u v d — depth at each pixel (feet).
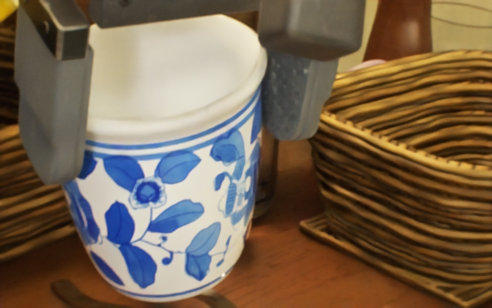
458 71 2.891
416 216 2.312
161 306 2.200
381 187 2.345
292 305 2.258
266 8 1.158
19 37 1.465
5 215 2.218
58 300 2.177
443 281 2.349
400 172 2.279
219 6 1.413
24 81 1.470
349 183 2.399
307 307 2.258
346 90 2.622
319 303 2.277
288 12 1.111
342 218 2.443
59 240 2.388
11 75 2.685
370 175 2.342
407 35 3.108
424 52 3.133
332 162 2.411
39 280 2.237
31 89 1.451
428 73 2.840
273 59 1.630
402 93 2.778
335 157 2.392
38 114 1.443
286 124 1.622
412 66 2.783
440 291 2.329
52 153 1.435
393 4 3.107
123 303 2.194
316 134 2.417
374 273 2.417
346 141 2.352
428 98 2.830
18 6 1.458
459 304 2.300
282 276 2.362
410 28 3.107
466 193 2.224
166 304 2.209
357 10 1.132
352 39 1.129
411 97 2.787
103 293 2.220
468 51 2.915
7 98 2.679
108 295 2.215
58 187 2.310
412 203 2.294
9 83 2.673
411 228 2.328
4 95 2.678
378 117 2.708
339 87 2.599
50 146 1.437
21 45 1.462
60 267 2.293
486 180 2.204
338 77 2.612
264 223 2.577
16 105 2.676
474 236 2.281
